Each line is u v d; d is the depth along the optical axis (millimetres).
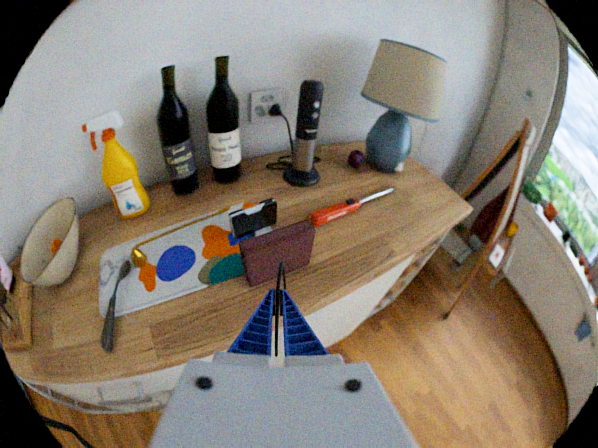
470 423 625
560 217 930
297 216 462
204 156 532
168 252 356
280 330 362
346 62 524
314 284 358
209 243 384
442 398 794
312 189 531
